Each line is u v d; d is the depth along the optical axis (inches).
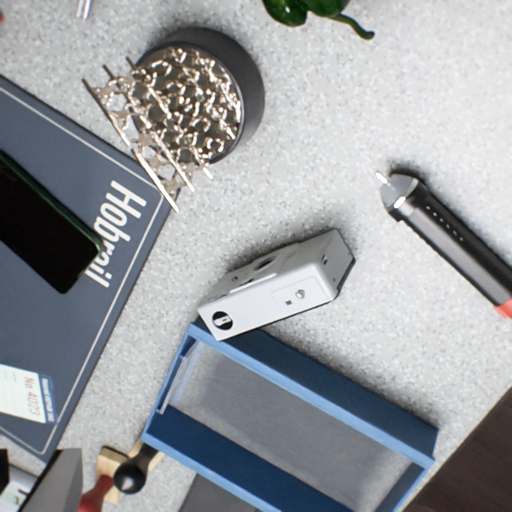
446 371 25.44
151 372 29.92
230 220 25.58
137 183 26.00
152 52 22.13
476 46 20.55
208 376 28.71
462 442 26.57
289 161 23.90
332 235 23.94
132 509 34.06
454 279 23.84
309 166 23.75
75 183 26.86
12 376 32.50
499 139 21.46
